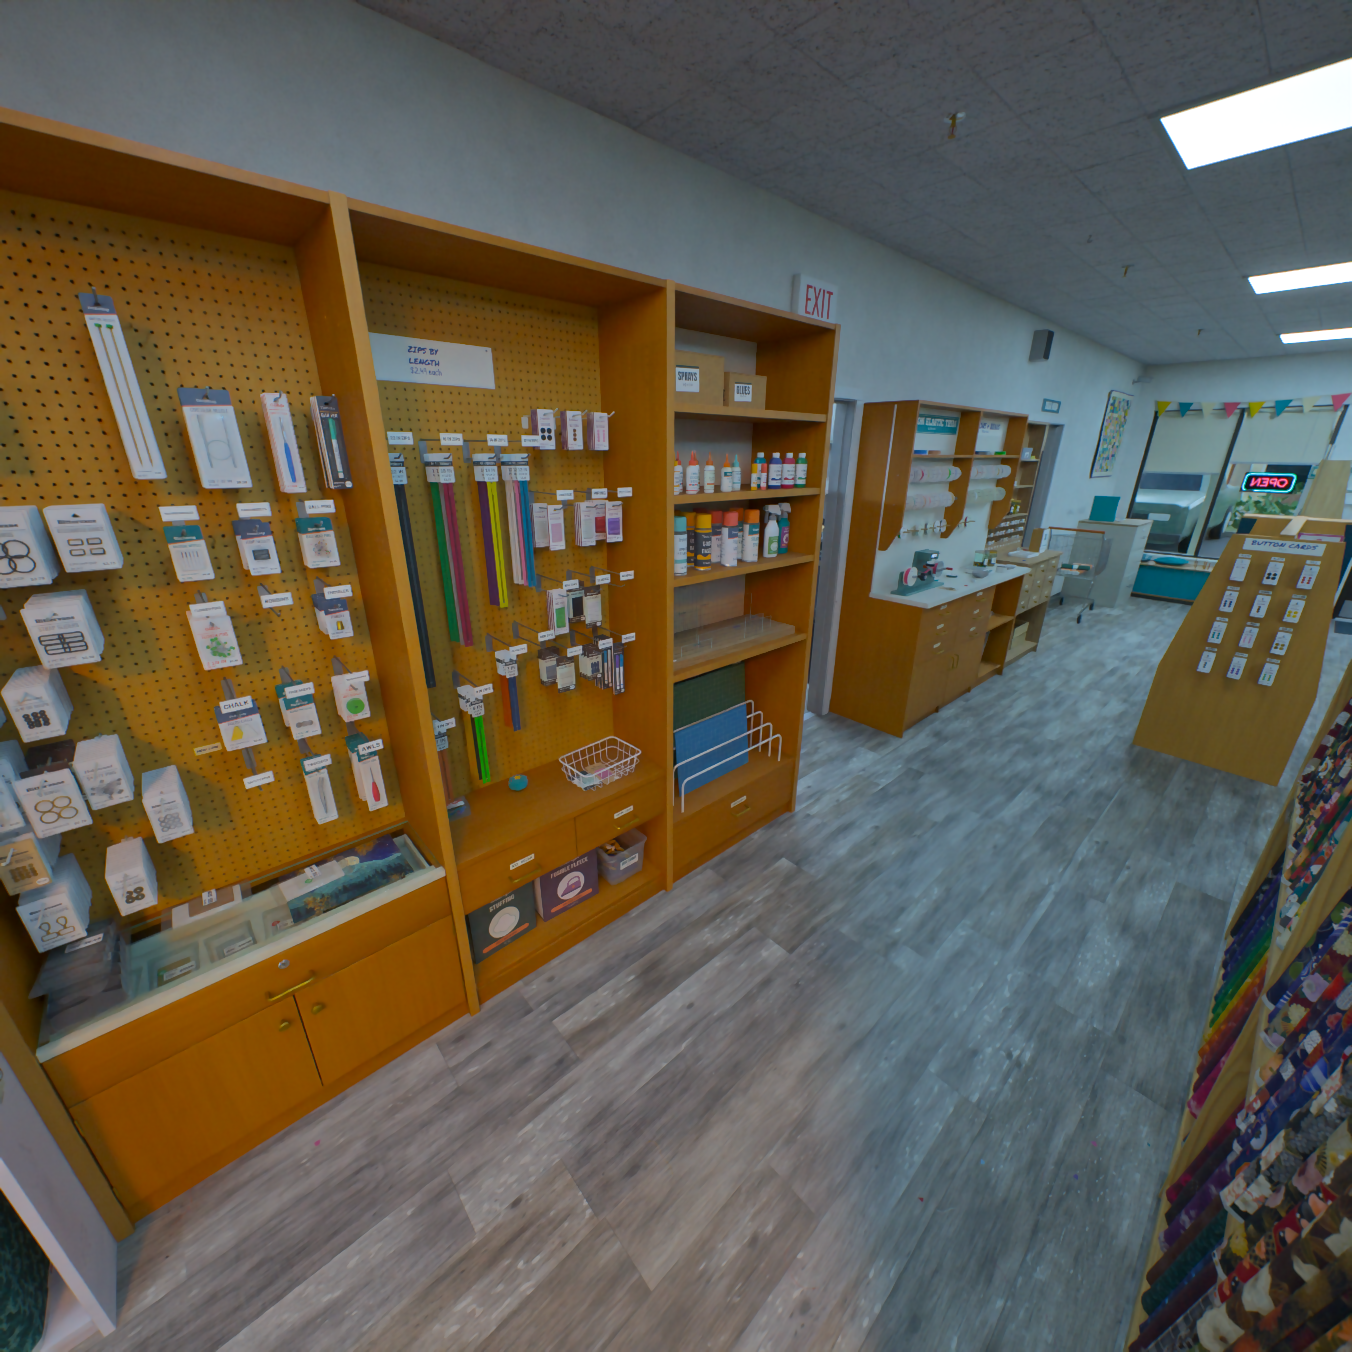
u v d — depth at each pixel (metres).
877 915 2.317
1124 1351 1.159
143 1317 1.230
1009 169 2.295
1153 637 5.894
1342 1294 0.529
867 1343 1.203
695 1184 1.461
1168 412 7.241
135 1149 1.324
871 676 3.810
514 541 1.828
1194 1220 1.230
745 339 2.386
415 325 1.549
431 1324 1.224
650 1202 1.426
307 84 1.450
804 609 2.601
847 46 1.607
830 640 3.873
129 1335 1.205
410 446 1.620
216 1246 1.340
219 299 1.280
